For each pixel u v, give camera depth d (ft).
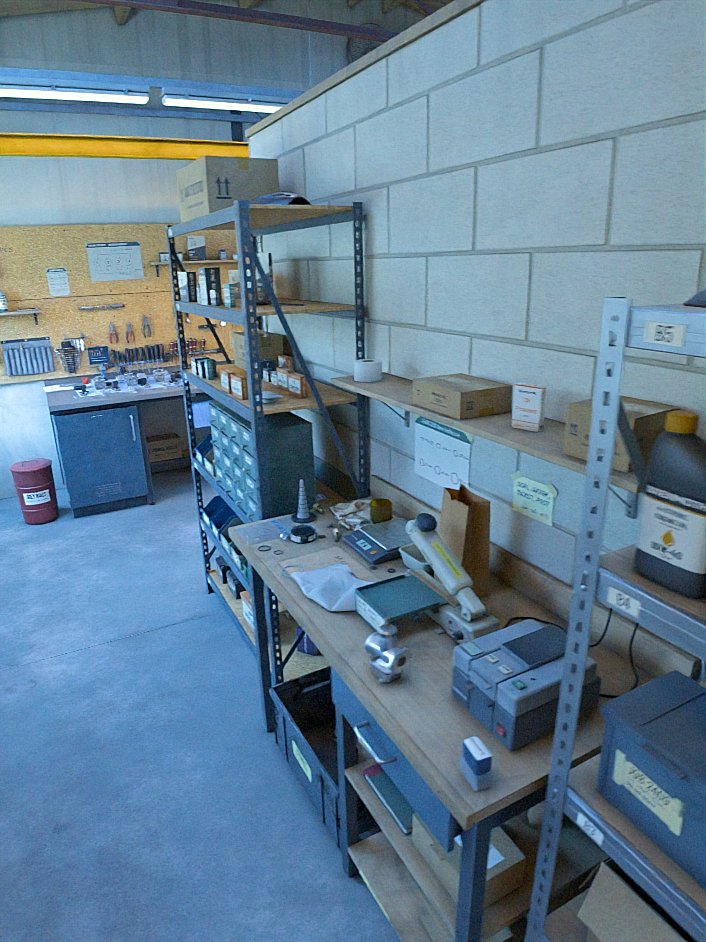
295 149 8.233
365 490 7.907
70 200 15.080
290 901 5.690
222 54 15.704
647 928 2.990
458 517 5.181
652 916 2.982
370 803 5.028
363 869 5.498
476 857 3.585
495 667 3.809
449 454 6.233
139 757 7.490
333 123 7.154
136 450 14.961
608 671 4.362
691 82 3.372
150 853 6.202
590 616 2.800
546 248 4.618
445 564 4.878
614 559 2.823
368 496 8.075
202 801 6.841
